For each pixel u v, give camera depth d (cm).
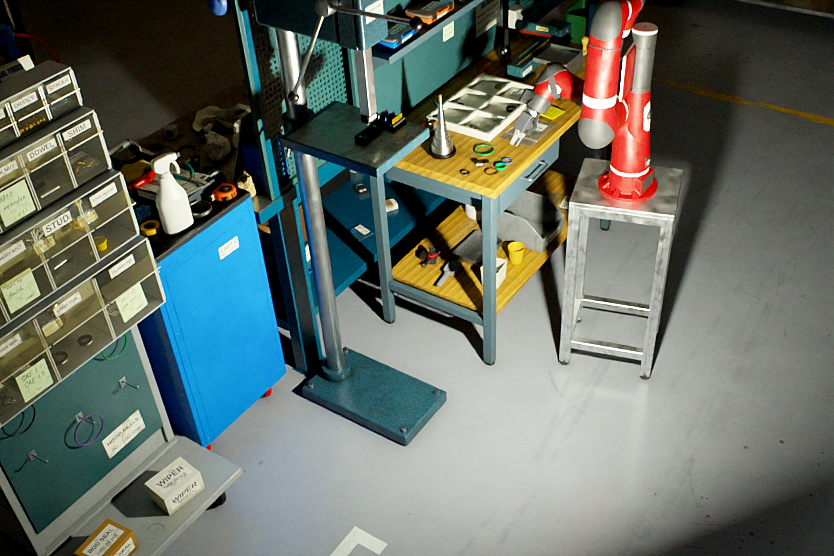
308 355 379.3
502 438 351.3
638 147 318.7
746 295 407.8
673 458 339.7
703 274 420.5
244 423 363.9
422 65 363.5
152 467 324.3
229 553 317.6
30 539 289.9
